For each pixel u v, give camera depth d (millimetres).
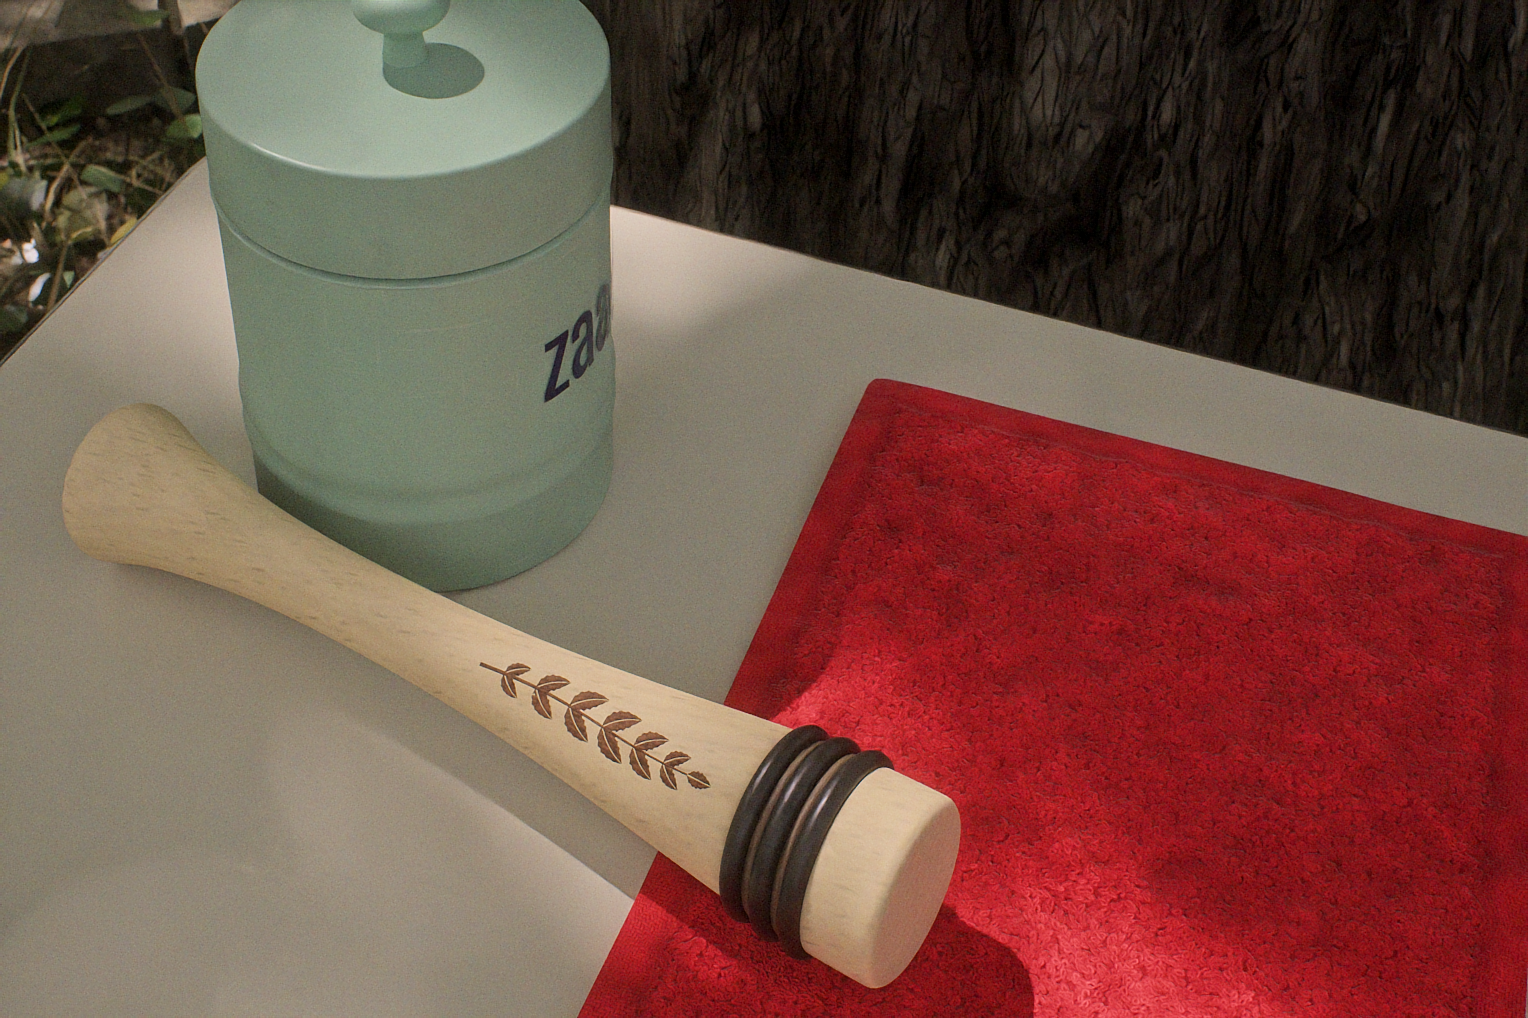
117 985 416
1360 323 1004
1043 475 531
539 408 478
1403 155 968
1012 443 539
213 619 490
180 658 480
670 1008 411
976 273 950
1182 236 944
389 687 476
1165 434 553
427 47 462
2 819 444
